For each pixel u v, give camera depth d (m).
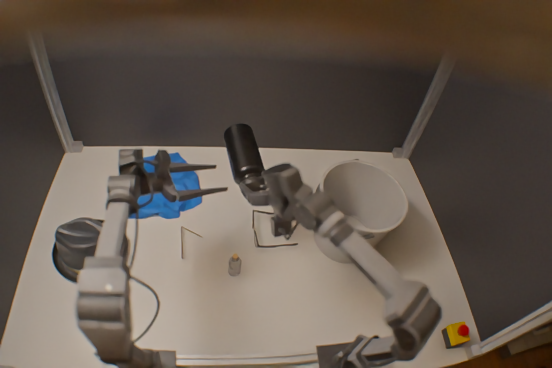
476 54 0.100
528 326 0.700
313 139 1.412
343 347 0.864
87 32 0.085
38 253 0.967
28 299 0.856
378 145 1.467
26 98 0.938
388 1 0.095
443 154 1.222
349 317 0.968
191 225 1.130
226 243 1.100
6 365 0.713
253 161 0.892
